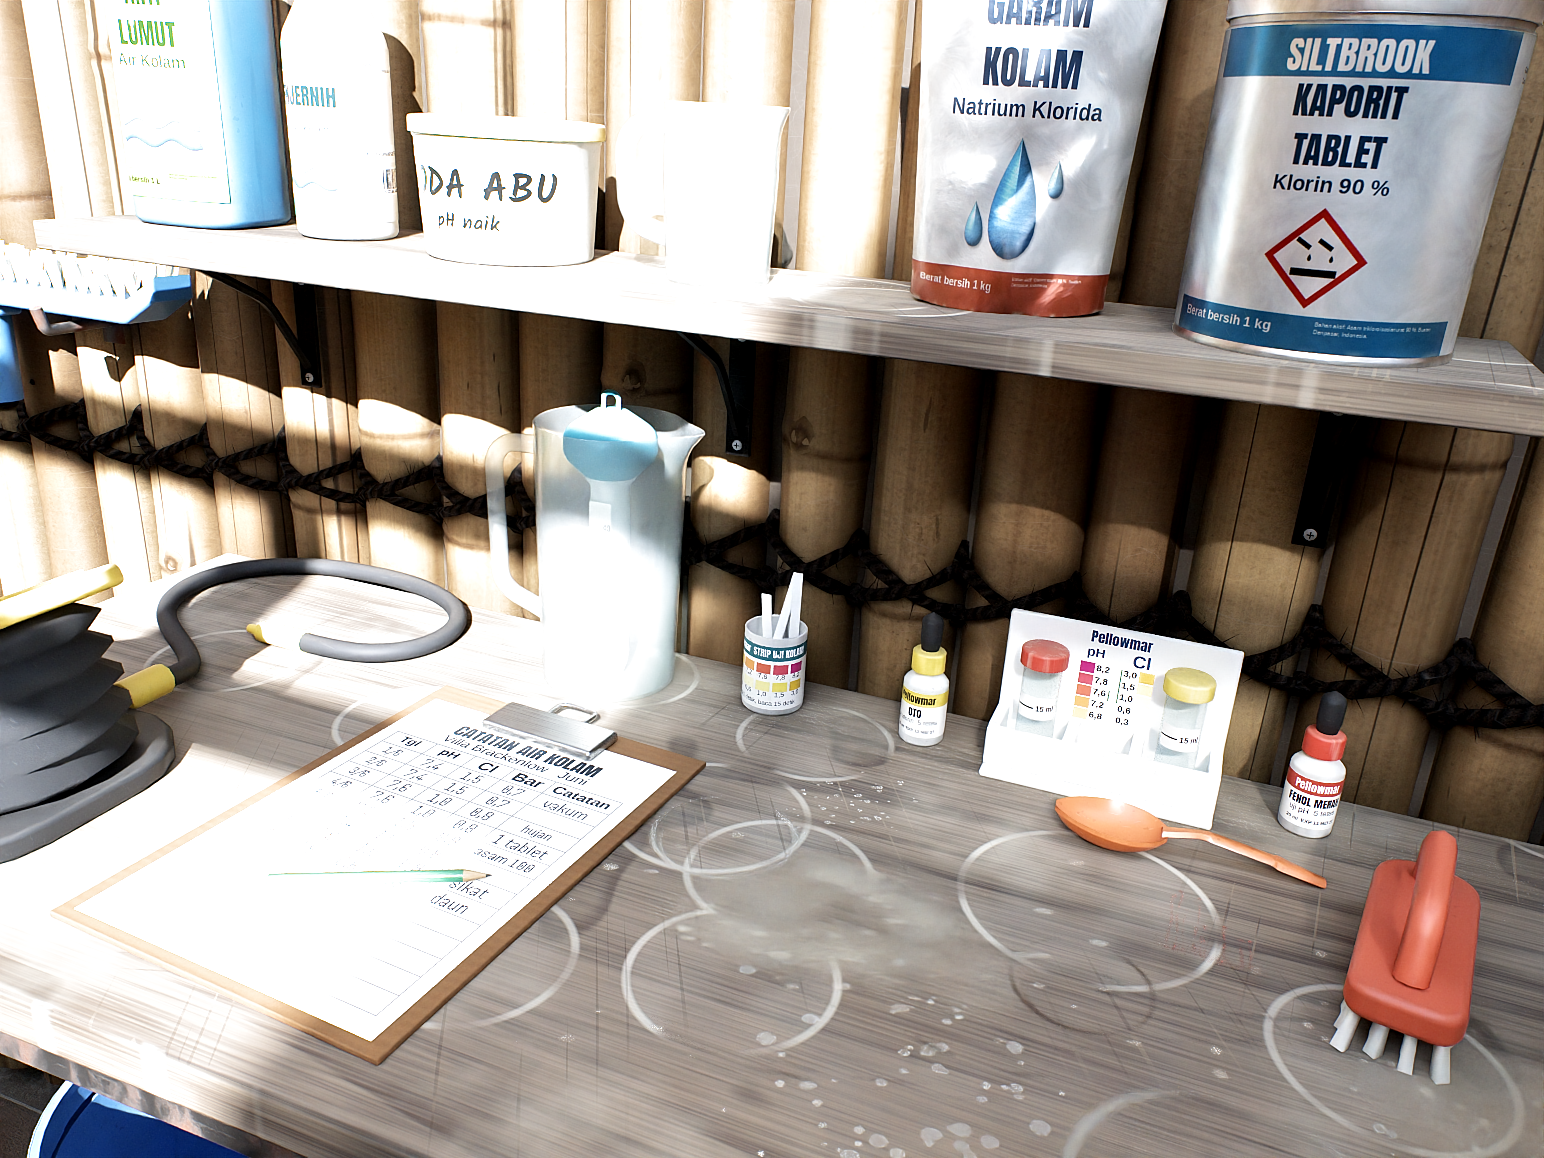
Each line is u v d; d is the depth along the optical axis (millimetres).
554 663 947
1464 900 647
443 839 709
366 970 601
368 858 687
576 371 968
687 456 980
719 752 830
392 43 938
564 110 895
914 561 900
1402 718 807
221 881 661
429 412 1051
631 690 911
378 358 1022
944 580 901
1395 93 556
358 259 776
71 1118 984
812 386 887
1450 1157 535
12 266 1086
